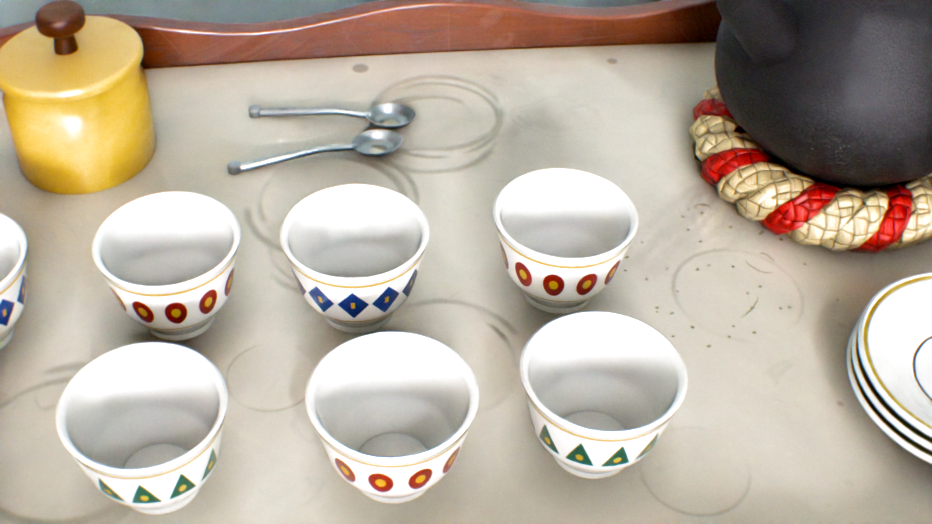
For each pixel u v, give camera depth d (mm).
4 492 443
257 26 675
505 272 549
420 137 628
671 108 657
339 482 454
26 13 831
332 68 679
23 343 505
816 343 518
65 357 499
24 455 457
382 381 461
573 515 445
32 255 549
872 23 503
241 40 672
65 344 505
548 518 443
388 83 668
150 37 662
